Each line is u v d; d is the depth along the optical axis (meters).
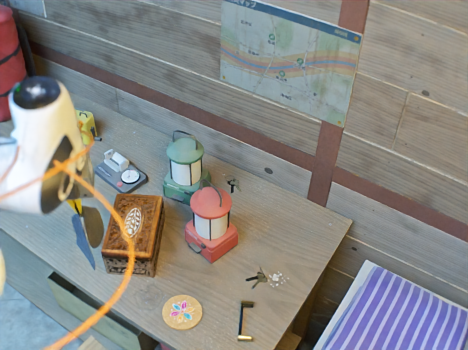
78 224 0.970
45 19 1.624
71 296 1.666
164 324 1.147
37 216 1.361
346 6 1.012
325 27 1.070
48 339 1.928
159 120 1.610
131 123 1.658
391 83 1.077
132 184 1.431
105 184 1.458
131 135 1.615
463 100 0.994
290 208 1.416
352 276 1.555
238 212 1.399
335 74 1.133
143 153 1.556
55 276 1.749
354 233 1.432
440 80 0.998
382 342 1.149
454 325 1.180
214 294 1.211
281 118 1.318
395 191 1.252
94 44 1.553
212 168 1.519
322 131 1.263
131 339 1.611
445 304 1.249
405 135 1.134
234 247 1.314
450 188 1.147
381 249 1.410
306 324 1.730
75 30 1.564
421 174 1.173
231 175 1.500
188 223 1.281
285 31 1.135
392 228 1.336
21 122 0.602
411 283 1.324
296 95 1.235
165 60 1.421
